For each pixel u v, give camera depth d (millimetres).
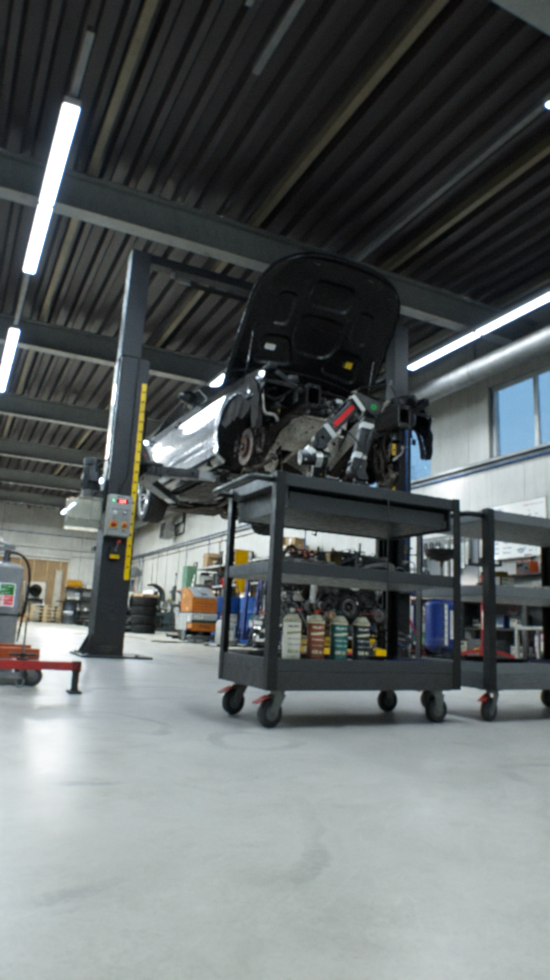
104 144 6366
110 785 1358
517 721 2707
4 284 9469
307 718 2553
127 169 7035
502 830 1160
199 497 7893
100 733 1971
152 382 13181
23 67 5697
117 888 829
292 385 5492
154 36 5281
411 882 899
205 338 11202
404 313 8643
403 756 1846
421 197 7266
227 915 769
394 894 855
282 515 2373
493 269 8619
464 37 5154
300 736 2117
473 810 1292
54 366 12619
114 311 10190
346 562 5469
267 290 6235
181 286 9515
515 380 9973
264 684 2254
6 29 5280
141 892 822
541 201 7193
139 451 6299
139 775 1463
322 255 6136
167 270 6907
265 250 7757
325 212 7636
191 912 772
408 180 6997
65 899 784
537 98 5769
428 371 11826
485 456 10220
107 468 6157
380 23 5123
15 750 1643
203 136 6497
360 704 3125
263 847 1023
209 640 12398
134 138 6560
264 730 2205
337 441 6690
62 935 691
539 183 6887
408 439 7766
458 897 850
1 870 860
